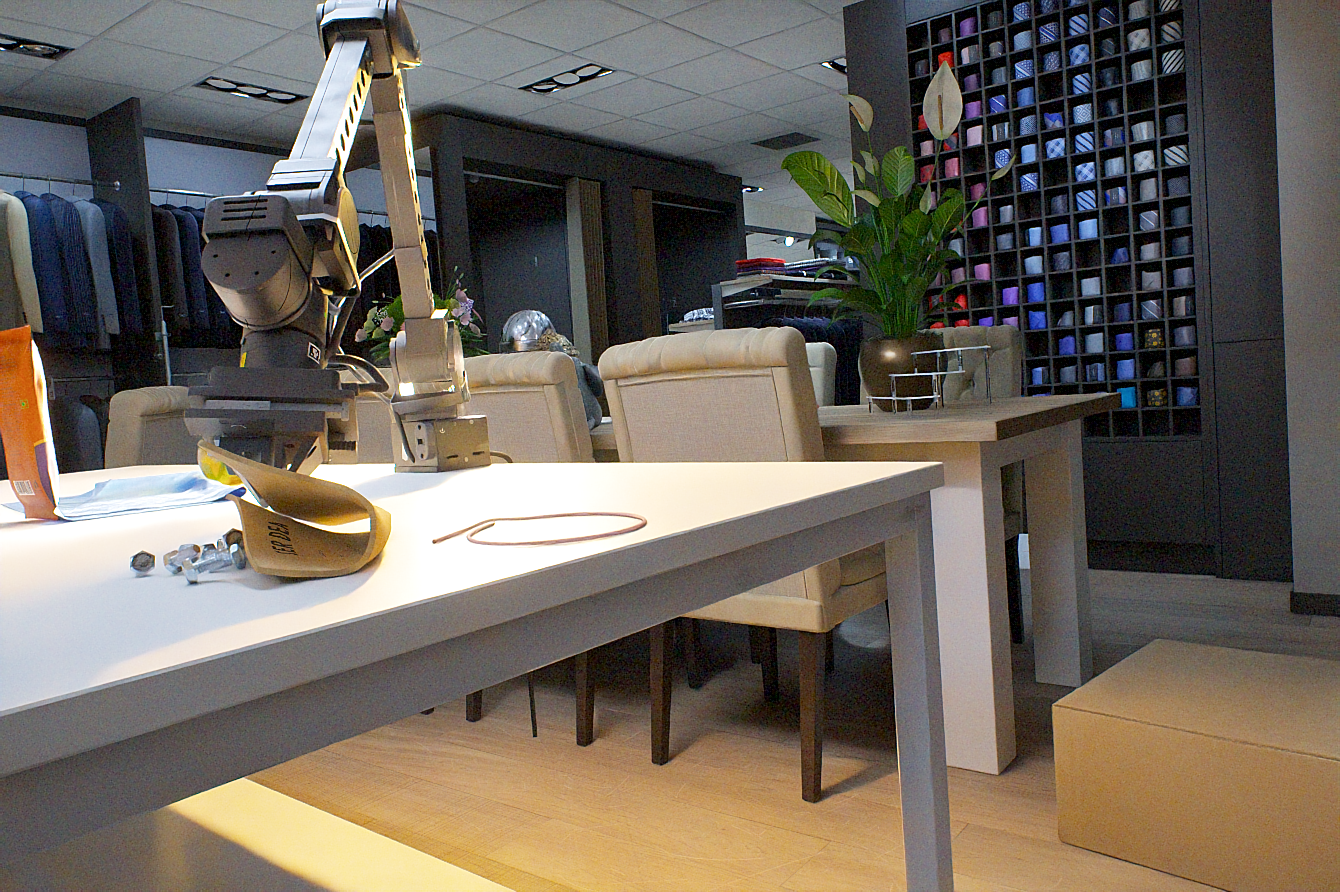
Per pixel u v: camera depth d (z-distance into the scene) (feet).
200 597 1.695
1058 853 5.755
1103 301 12.574
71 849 5.077
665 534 2.002
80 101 17.236
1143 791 5.490
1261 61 11.297
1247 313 11.614
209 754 1.306
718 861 5.969
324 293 2.404
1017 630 9.923
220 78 16.562
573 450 7.842
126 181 16.759
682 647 10.779
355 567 1.813
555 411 7.745
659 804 6.833
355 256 2.558
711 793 6.947
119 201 16.983
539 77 17.818
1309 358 10.043
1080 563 8.593
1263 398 11.595
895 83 14.165
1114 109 12.375
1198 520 12.141
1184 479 12.194
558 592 1.755
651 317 23.851
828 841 6.117
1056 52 12.700
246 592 1.710
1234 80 11.476
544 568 1.734
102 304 15.935
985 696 6.877
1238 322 11.679
